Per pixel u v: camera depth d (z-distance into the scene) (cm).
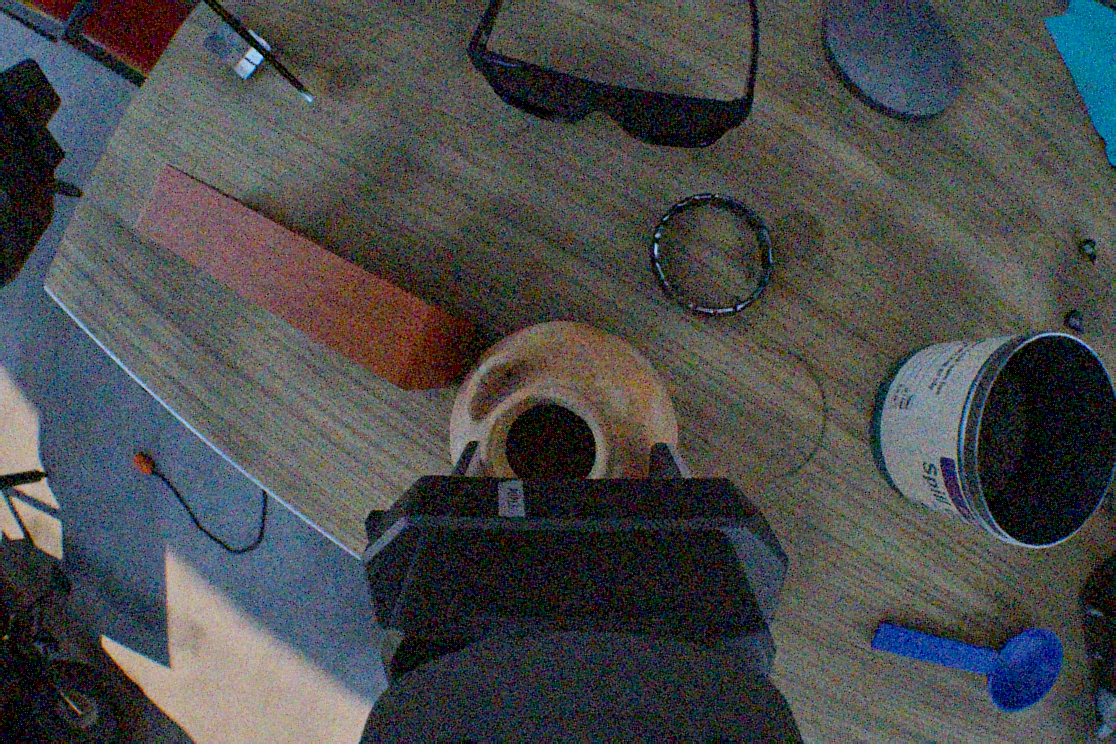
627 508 14.6
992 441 25.8
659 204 30.3
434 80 31.0
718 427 29.9
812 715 29.2
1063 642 28.4
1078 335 28.9
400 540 14.0
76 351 122.3
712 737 6.5
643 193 30.4
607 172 30.5
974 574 28.9
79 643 120.7
